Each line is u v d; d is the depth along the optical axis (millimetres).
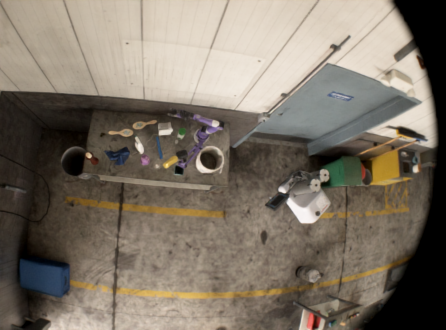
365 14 937
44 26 1283
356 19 997
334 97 2169
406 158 2863
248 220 3304
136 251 3059
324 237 3350
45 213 3032
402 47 1046
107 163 2398
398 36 976
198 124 2591
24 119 2730
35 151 3128
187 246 3142
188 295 2981
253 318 2964
